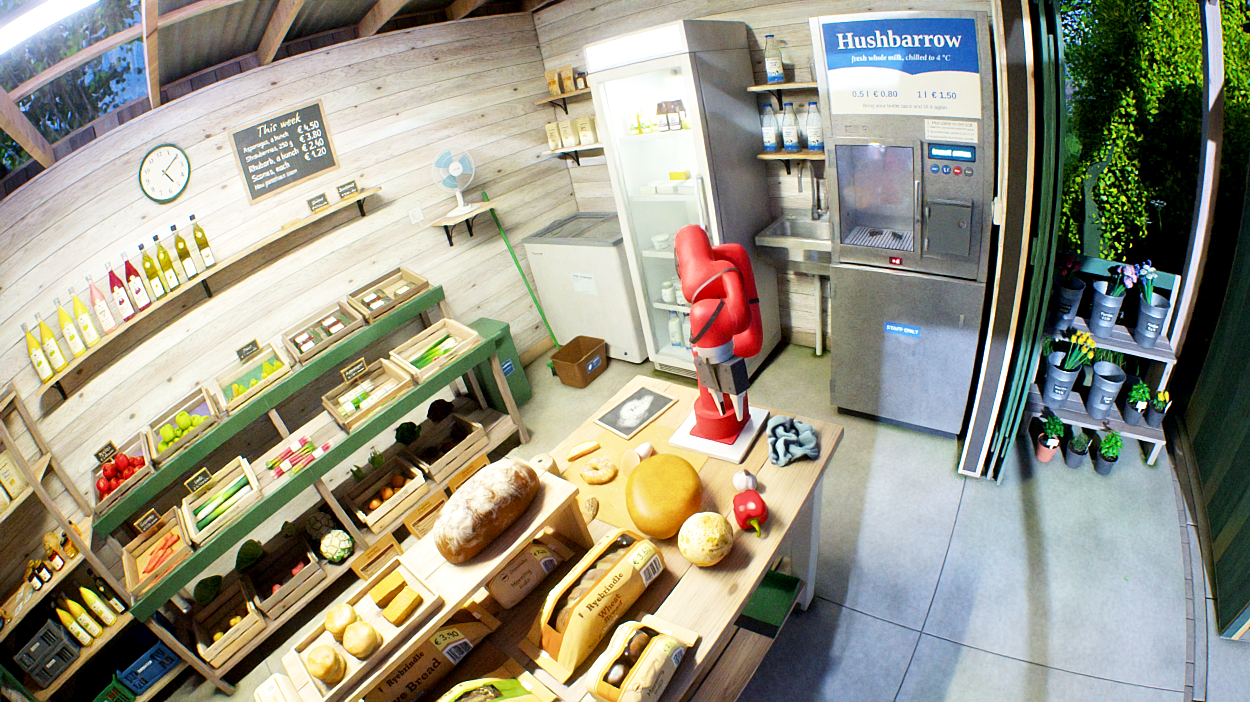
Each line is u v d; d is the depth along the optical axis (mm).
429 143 2657
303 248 2200
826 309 2897
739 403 1034
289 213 2097
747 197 2506
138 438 1523
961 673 1224
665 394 1528
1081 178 2355
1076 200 2633
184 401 1717
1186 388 1712
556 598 869
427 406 2996
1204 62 932
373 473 2371
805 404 2624
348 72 2142
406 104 2473
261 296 2059
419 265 2787
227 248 1865
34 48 1273
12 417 966
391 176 2519
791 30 2139
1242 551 826
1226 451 1145
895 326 1989
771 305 2960
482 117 2899
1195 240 1312
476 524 852
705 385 1078
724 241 2404
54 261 1115
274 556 1932
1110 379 1723
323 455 1822
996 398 1689
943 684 1217
